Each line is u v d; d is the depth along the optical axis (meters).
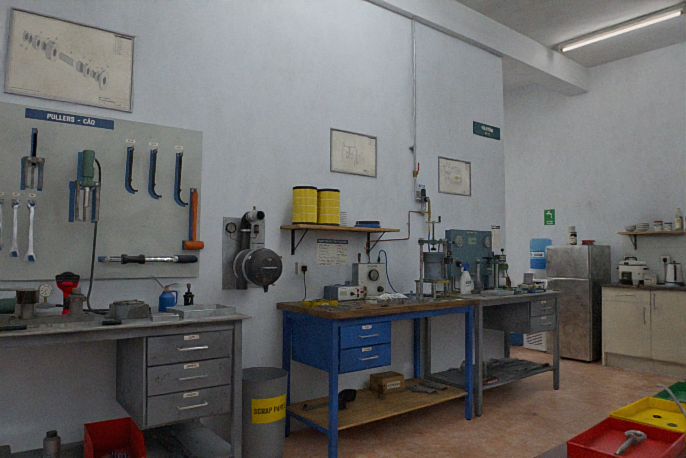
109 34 2.593
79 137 2.471
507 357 4.555
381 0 3.757
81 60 2.503
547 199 6.218
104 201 2.535
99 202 2.401
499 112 4.758
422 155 4.058
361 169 3.642
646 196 5.264
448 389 3.499
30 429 2.294
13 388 2.261
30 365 2.311
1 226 2.246
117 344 2.466
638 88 5.361
